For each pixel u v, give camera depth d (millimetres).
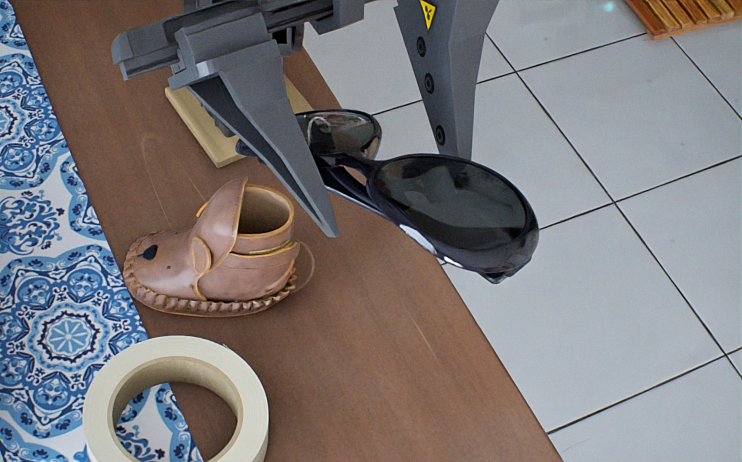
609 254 1837
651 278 1813
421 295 854
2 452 754
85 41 993
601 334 1745
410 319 841
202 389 796
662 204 1905
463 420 793
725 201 1918
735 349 1740
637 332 1750
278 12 472
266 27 472
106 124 937
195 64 441
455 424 791
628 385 1693
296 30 850
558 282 1799
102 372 767
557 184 1918
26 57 976
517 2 2184
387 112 1993
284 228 779
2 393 781
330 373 810
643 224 1878
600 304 1778
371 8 2149
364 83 2031
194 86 491
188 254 806
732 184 1941
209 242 783
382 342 828
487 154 1949
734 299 1797
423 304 849
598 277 1809
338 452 773
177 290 811
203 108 941
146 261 823
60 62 977
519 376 1693
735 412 1673
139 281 820
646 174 1943
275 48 445
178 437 771
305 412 790
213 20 445
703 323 1766
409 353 823
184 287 809
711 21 2169
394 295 853
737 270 1832
